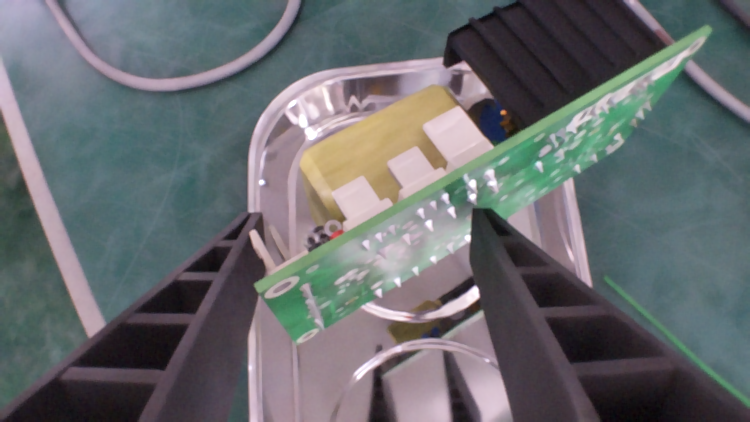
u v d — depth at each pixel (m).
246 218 0.109
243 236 0.099
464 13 0.311
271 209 0.252
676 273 0.254
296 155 0.275
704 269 0.254
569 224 0.229
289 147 0.269
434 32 0.309
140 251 0.281
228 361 0.082
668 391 0.061
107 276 0.278
